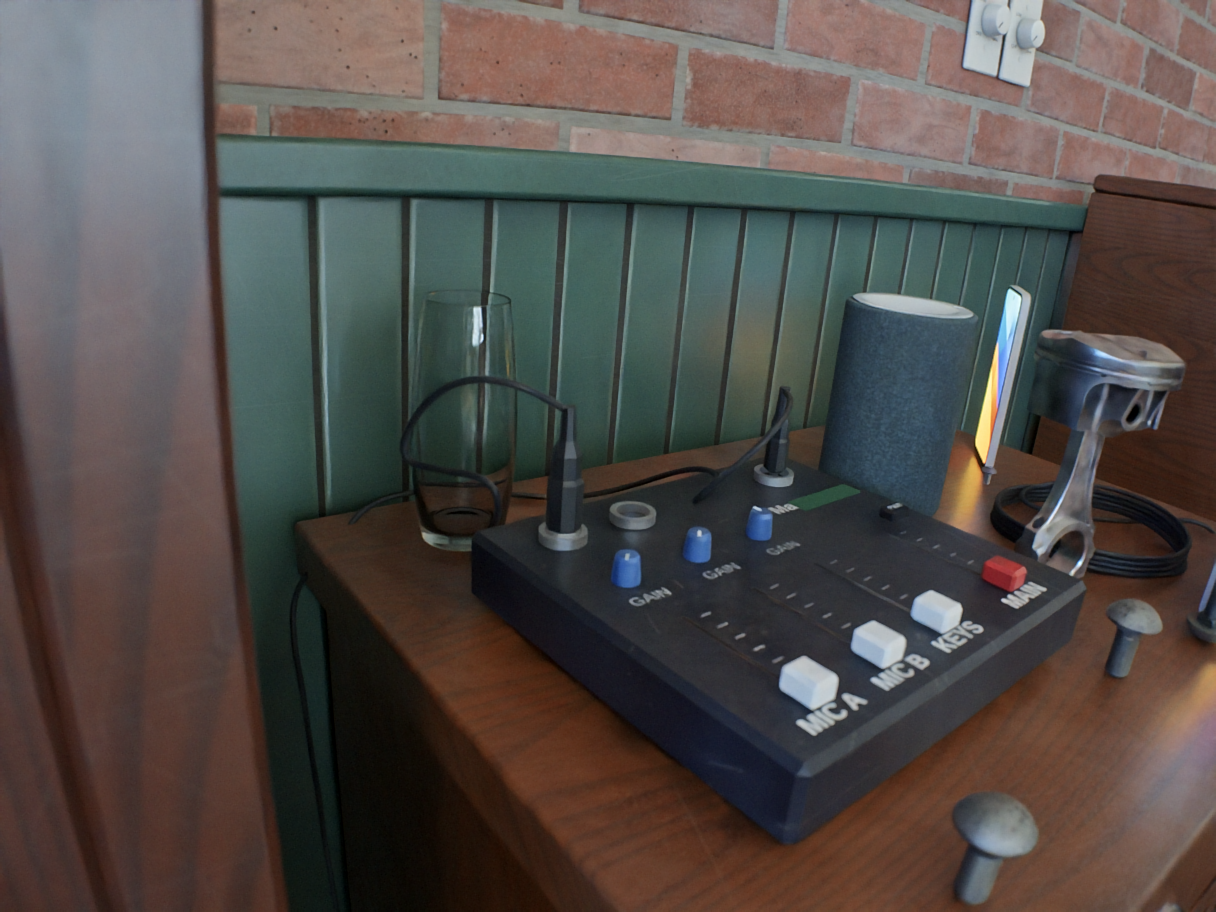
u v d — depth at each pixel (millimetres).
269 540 595
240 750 202
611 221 682
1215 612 499
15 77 132
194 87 150
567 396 714
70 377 154
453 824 474
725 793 342
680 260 738
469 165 570
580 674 411
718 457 767
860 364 621
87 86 140
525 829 350
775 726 330
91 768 180
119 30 140
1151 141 1244
